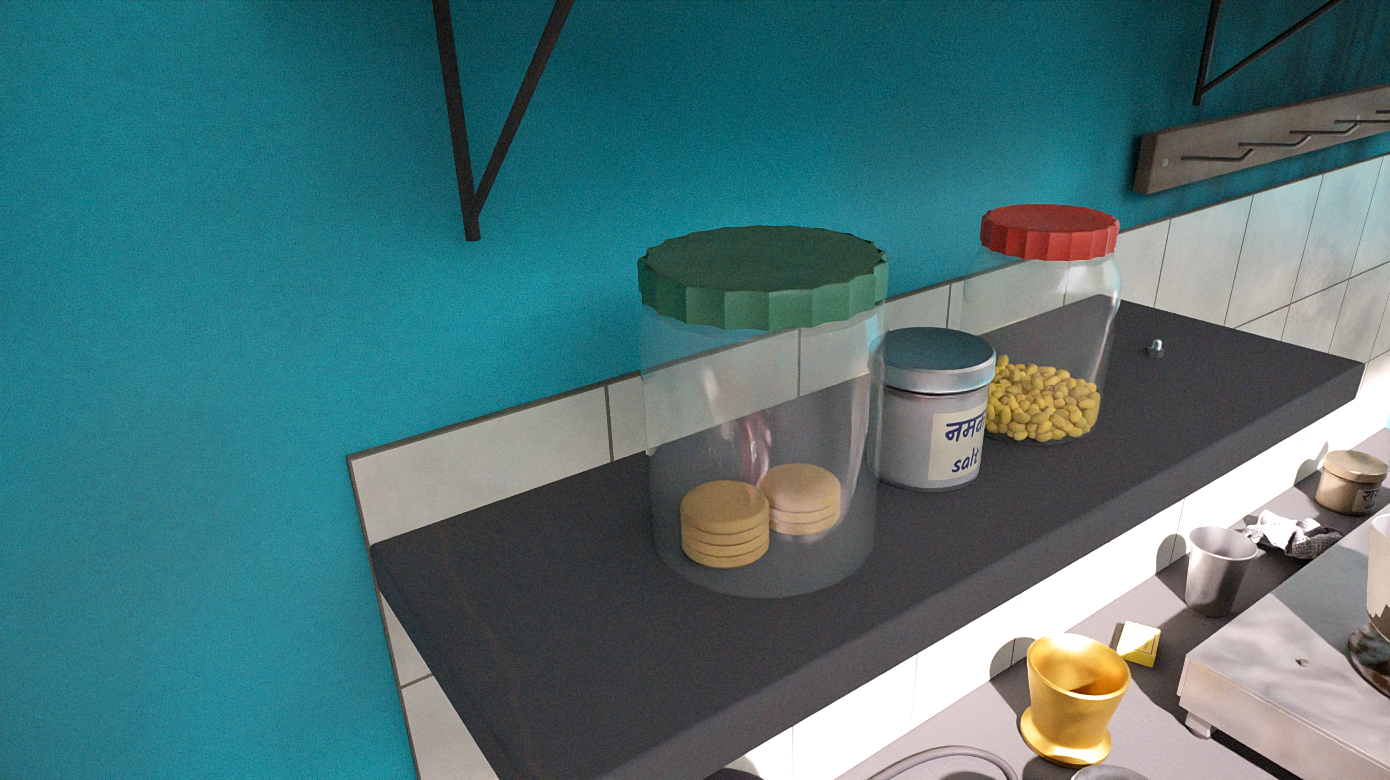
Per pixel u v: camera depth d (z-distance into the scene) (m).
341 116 0.410
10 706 0.412
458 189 0.452
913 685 0.847
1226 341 0.689
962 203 0.673
